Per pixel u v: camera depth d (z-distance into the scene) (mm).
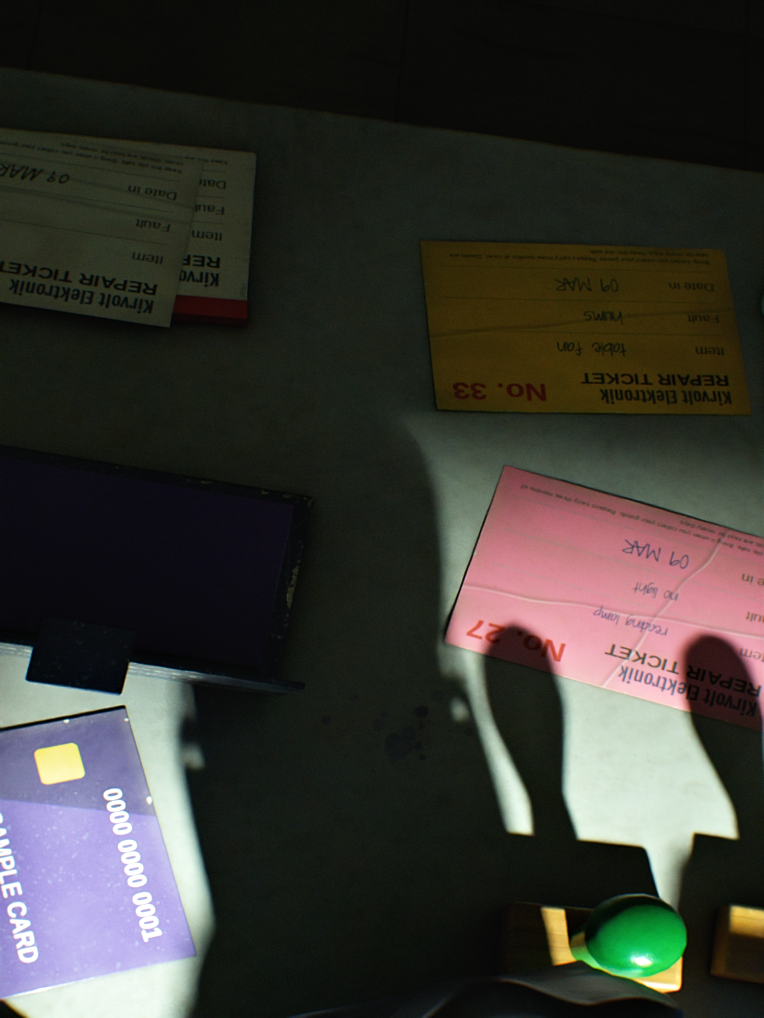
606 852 551
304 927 527
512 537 586
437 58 1754
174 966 517
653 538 594
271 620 554
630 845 553
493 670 568
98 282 590
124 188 605
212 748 543
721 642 584
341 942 527
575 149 650
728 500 605
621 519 595
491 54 1766
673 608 586
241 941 523
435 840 544
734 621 587
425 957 530
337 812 542
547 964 519
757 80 1808
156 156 612
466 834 546
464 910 537
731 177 657
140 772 536
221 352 595
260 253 612
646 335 624
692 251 641
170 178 610
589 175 647
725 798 564
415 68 1745
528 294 623
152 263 596
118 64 1691
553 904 542
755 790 567
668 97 1781
